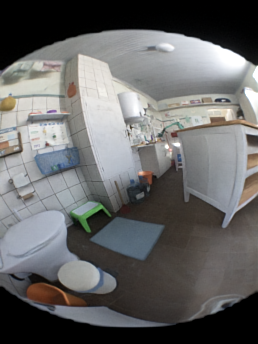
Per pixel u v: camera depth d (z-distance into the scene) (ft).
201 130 2.022
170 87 6.278
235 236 1.611
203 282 0.790
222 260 1.148
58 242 1.287
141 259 1.775
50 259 1.096
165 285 0.980
